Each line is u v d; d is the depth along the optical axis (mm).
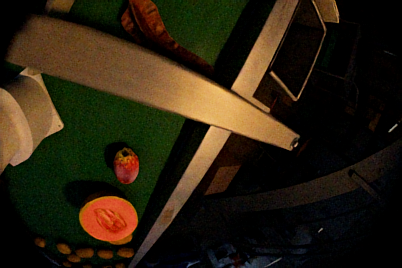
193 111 73
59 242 270
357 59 867
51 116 152
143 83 56
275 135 120
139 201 344
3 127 55
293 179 3157
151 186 332
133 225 287
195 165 281
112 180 274
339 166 2224
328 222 1943
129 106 220
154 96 61
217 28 213
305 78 303
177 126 279
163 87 61
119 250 415
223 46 234
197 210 1905
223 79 249
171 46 179
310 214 2413
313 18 244
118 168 213
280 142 132
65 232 287
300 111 1810
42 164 176
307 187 872
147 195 343
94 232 207
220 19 206
